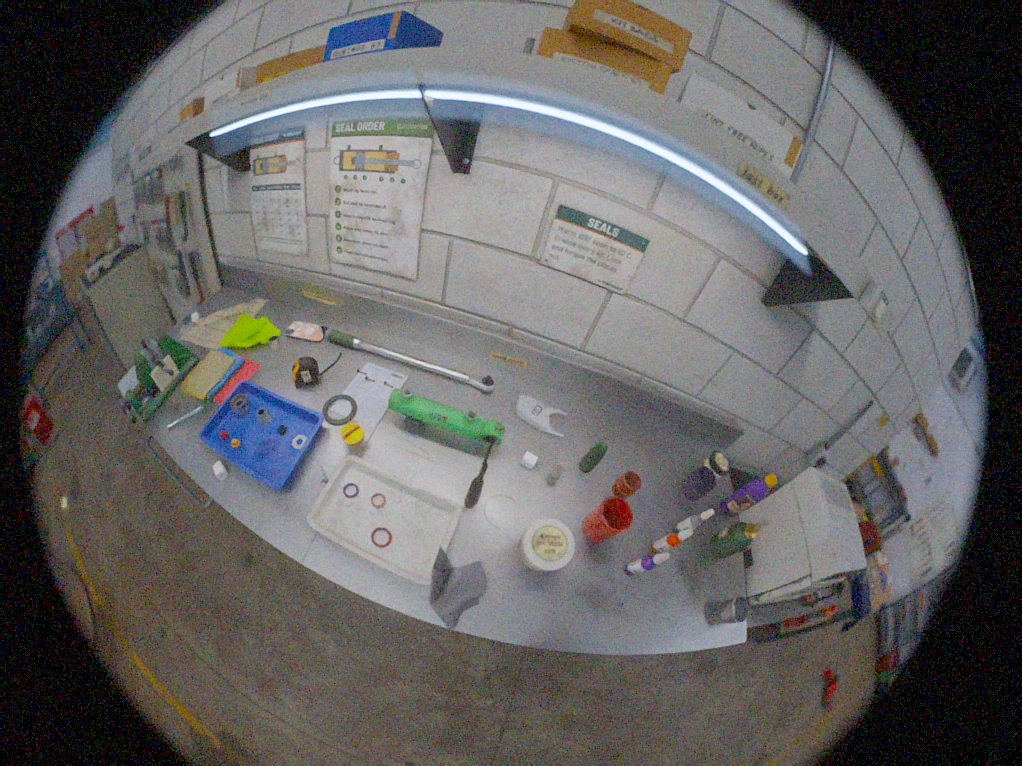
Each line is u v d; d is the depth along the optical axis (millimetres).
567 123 399
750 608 522
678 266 546
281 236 687
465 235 624
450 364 805
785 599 487
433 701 746
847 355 476
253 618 730
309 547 415
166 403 458
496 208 564
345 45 175
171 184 464
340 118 426
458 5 212
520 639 398
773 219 254
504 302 731
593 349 764
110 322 626
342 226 646
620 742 636
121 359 789
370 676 758
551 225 566
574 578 493
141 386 390
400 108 413
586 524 553
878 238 226
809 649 821
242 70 159
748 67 164
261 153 475
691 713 708
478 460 630
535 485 619
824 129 159
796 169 265
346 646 820
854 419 570
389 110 416
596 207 513
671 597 482
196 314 660
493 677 875
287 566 964
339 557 422
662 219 490
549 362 771
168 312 1150
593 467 651
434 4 206
